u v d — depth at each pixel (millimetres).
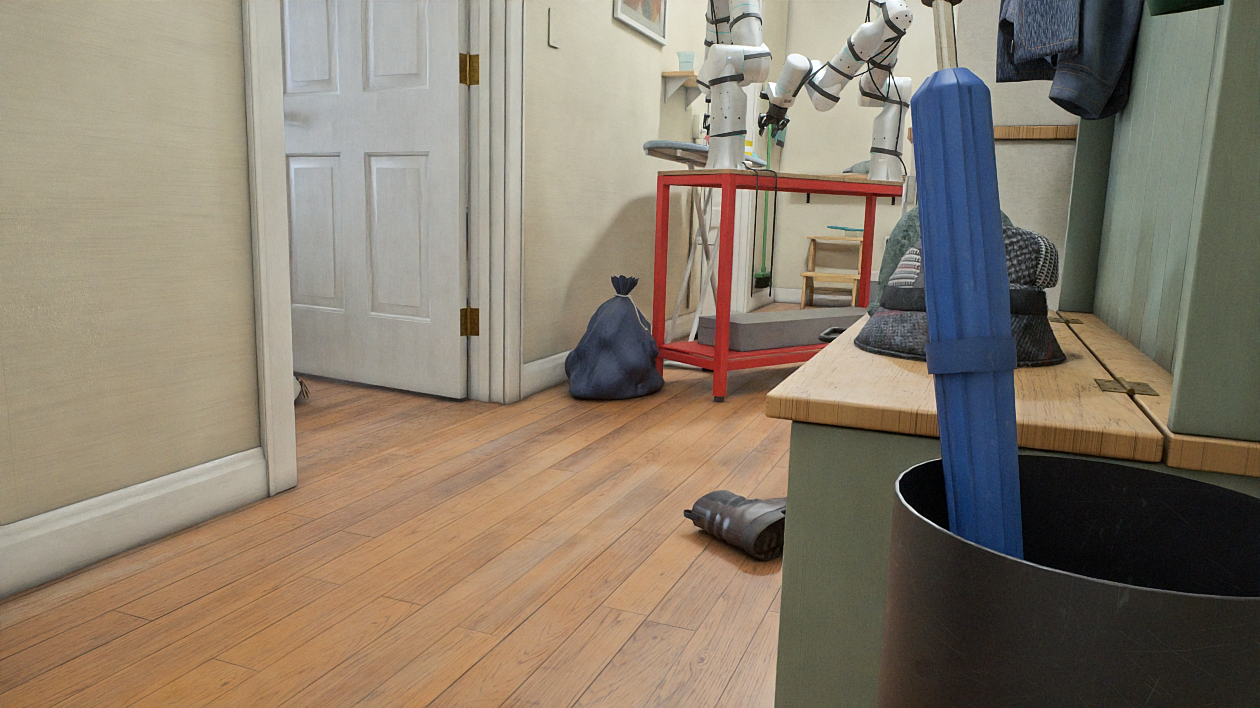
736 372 3431
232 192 1683
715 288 3988
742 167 2922
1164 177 1002
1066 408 703
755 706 1092
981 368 466
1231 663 329
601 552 1573
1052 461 518
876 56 3288
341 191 2890
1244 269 596
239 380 1741
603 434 2411
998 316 472
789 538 748
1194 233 615
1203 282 606
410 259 2779
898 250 1249
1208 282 605
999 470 466
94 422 1456
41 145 1335
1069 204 1490
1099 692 343
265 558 1503
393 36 2693
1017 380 823
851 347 1005
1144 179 1124
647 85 3669
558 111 2930
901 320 949
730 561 1549
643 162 3704
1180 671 332
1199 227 604
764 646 1246
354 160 2840
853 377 814
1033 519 525
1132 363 947
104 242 1445
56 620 1261
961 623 380
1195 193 850
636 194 3661
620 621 1309
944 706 391
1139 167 1168
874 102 3441
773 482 2019
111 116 1437
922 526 402
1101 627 339
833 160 6040
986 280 469
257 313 1756
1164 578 494
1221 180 594
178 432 1615
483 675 1146
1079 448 644
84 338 1427
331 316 2988
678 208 4188
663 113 3880
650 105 3722
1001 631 364
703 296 3630
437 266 2726
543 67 2805
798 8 5983
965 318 473
